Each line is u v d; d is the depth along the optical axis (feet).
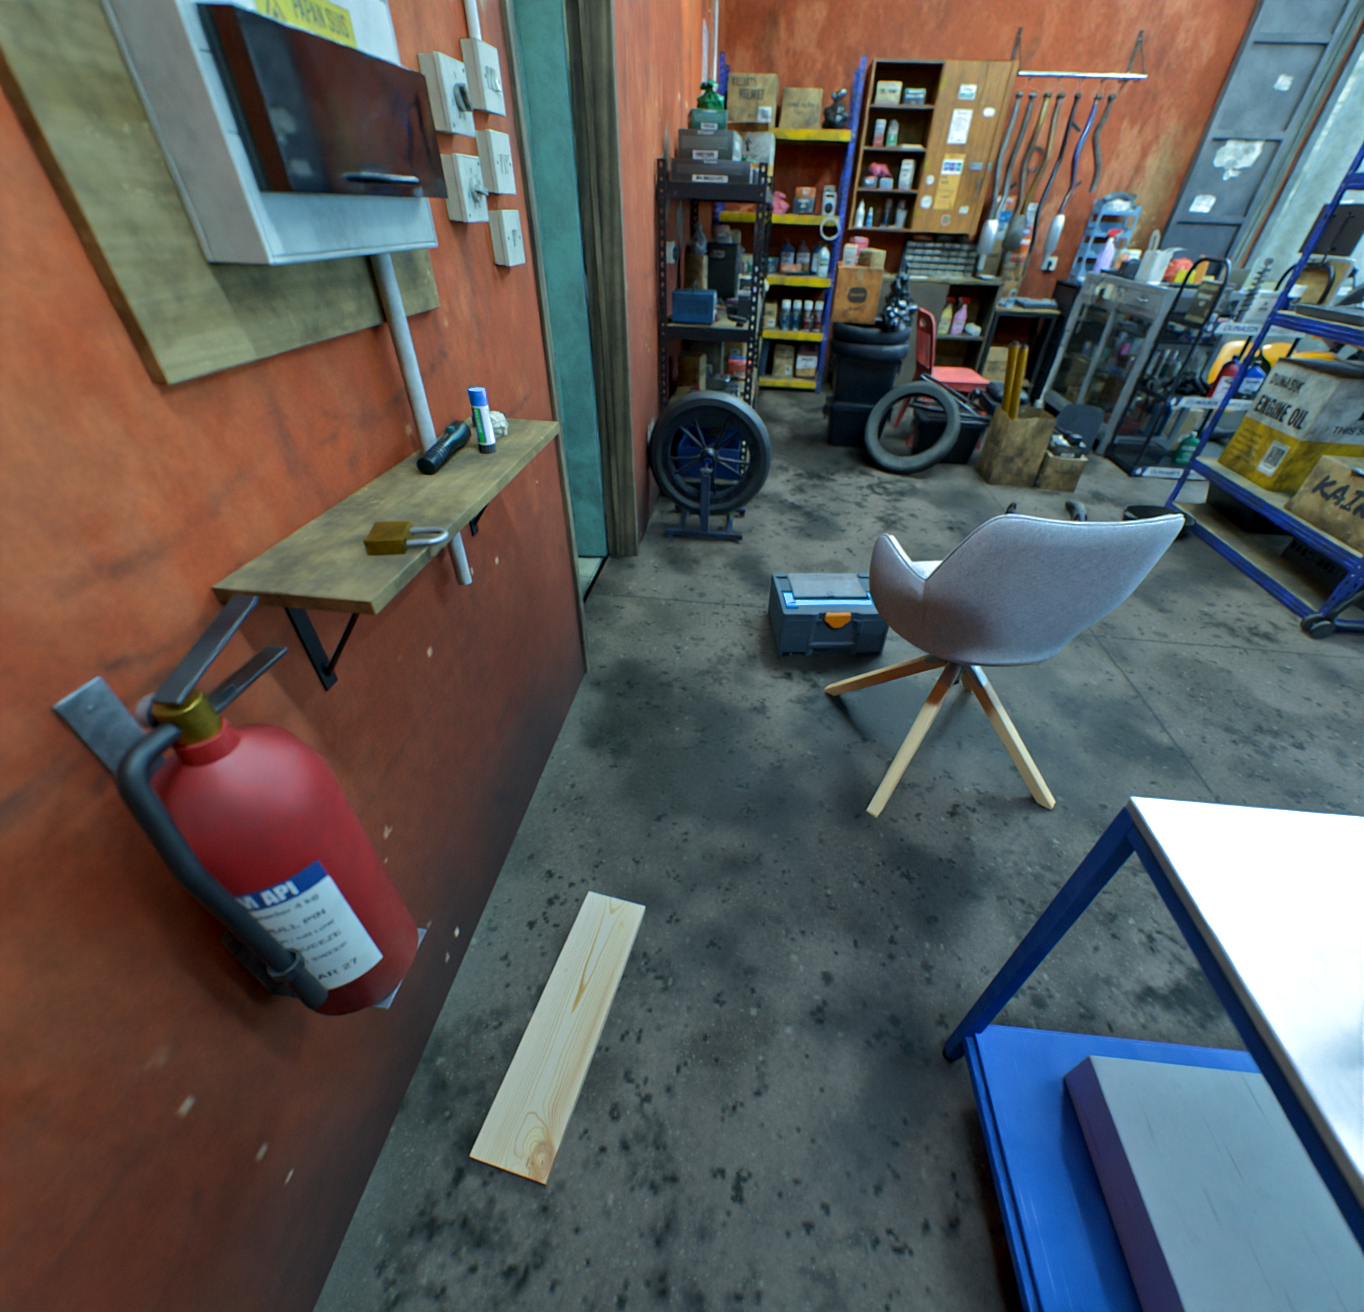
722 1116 3.448
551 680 5.488
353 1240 2.989
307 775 1.775
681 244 10.580
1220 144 13.797
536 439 3.219
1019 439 11.192
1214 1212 2.572
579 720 6.033
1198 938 1.842
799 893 4.588
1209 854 2.005
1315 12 12.413
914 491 11.330
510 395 4.062
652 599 7.924
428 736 3.381
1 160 1.322
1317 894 1.898
